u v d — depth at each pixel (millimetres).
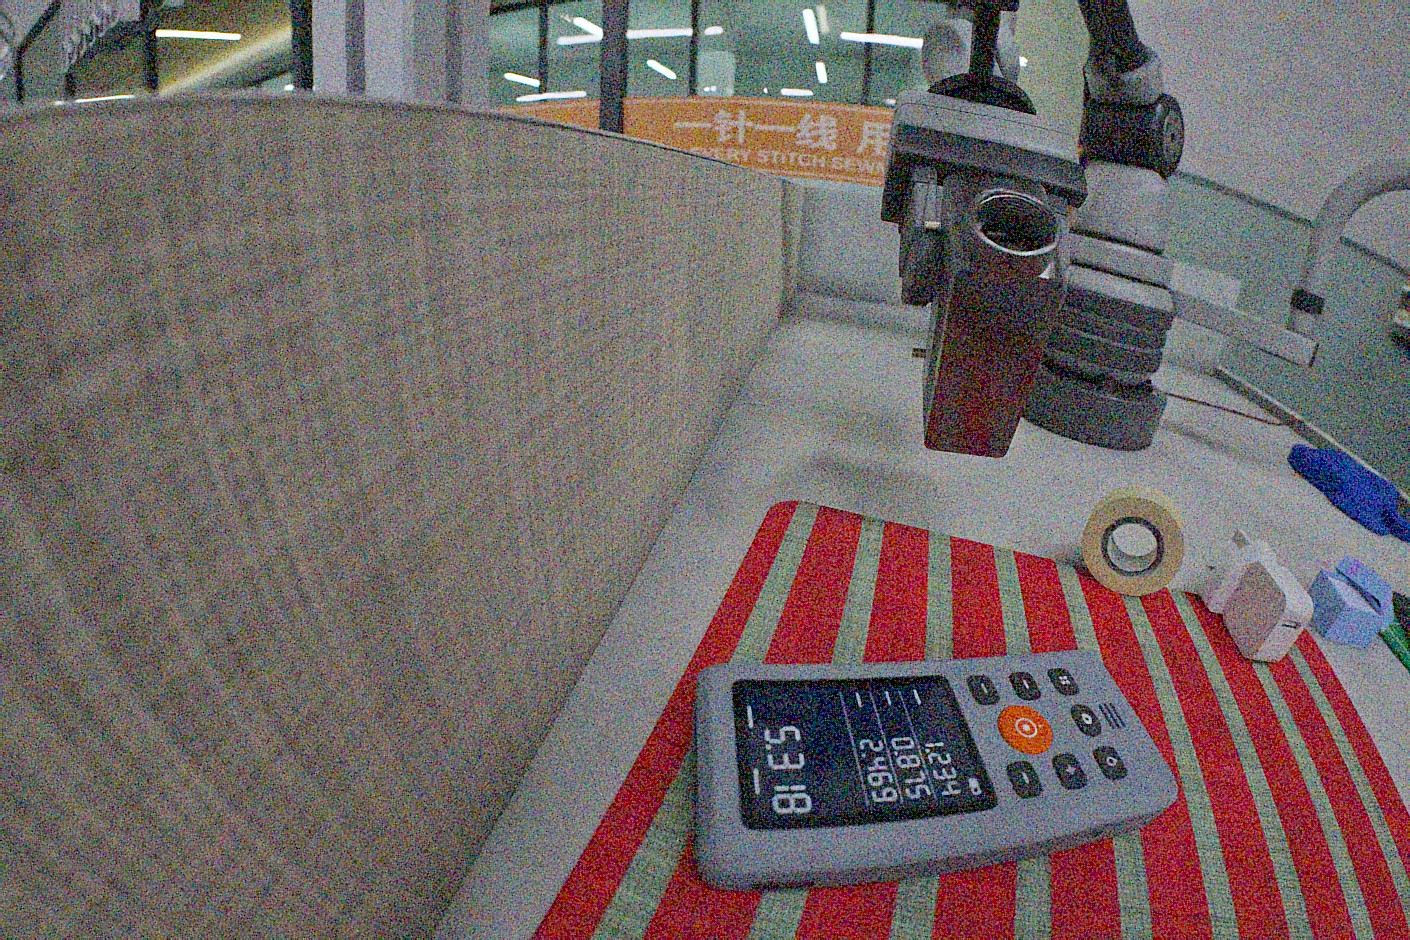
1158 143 308
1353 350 1107
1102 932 103
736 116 1549
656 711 187
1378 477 329
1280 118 925
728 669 169
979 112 216
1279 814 117
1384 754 119
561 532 165
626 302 182
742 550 272
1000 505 316
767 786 133
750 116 1537
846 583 249
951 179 190
